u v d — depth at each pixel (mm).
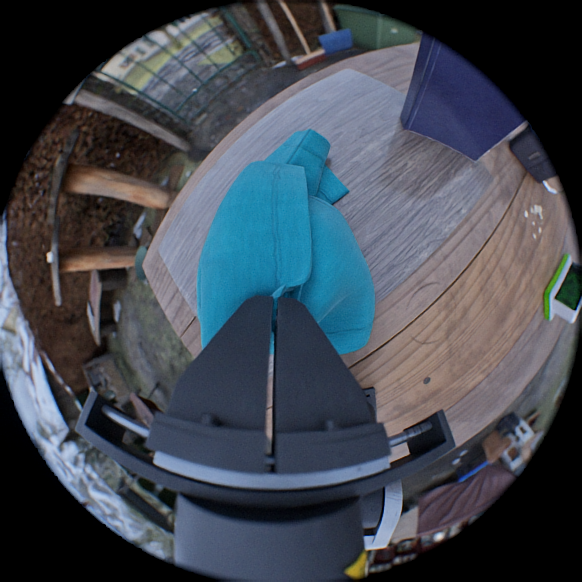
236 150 175
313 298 109
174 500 1877
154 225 1211
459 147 84
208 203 197
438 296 138
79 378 1886
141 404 1197
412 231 136
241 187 101
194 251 214
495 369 110
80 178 349
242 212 99
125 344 1926
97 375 1985
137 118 462
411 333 152
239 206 99
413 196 129
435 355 145
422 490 835
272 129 157
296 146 123
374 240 150
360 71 97
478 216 104
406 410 162
